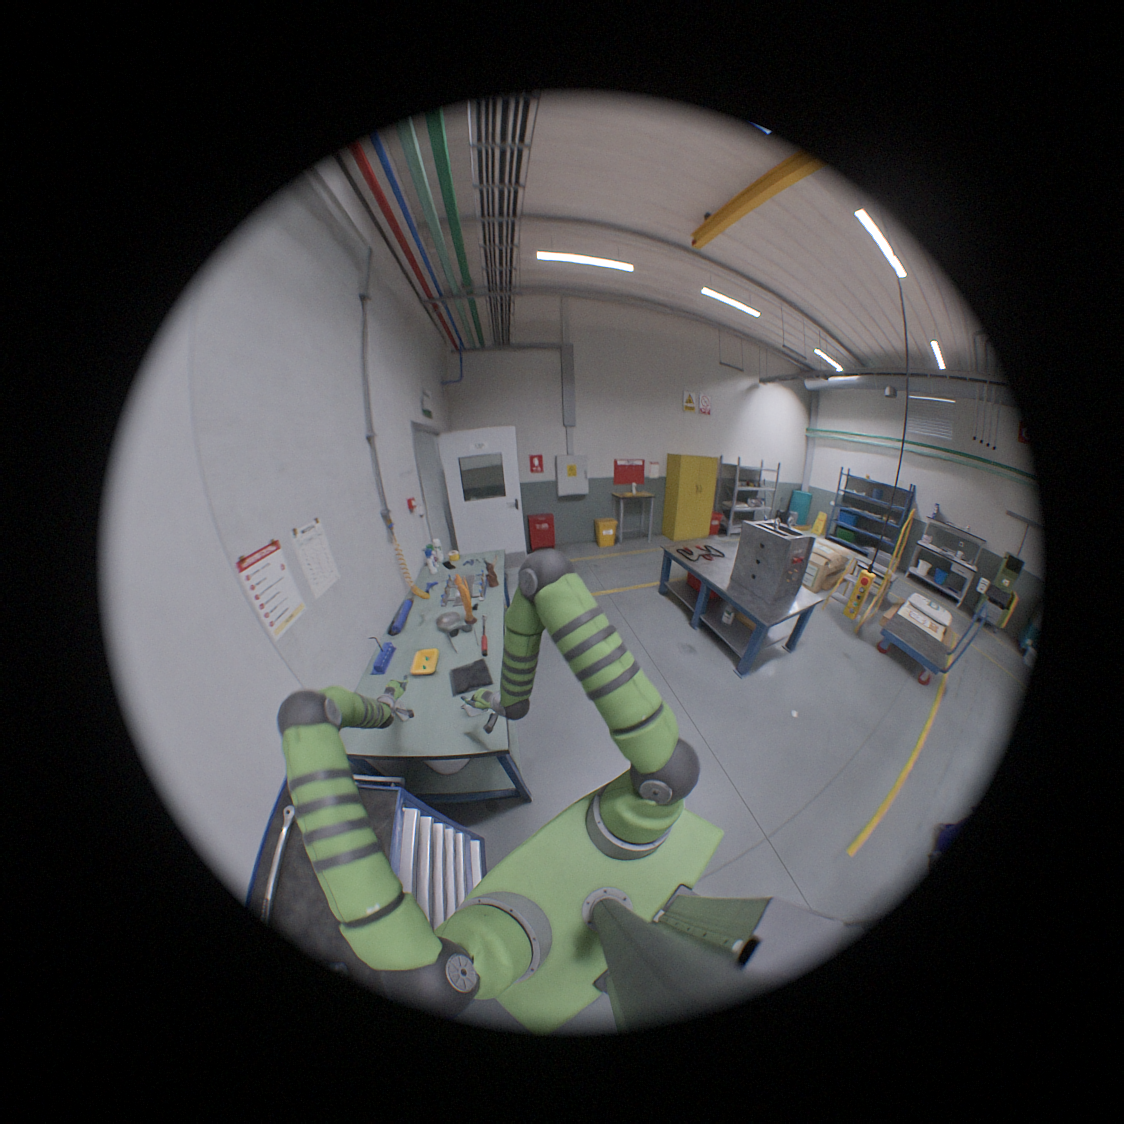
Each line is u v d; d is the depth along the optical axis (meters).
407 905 0.107
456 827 0.628
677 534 4.675
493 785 1.041
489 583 1.740
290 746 0.174
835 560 2.868
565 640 0.378
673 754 0.315
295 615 0.629
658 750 0.304
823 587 2.818
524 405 3.578
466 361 3.069
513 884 0.252
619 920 0.098
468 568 2.035
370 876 0.113
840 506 4.224
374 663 0.981
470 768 1.118
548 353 3.288
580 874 0.274
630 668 0.357
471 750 0.712
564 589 0.396
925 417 1.876
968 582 1.373
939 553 1.959
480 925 0.137
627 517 4.796
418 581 1.845
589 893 0.239
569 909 0.212
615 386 3.726
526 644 0.482
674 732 0.323
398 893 0.116
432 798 0.935
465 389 3.258
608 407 3.862
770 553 1.650
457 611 1.480
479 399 3.378
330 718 0.244
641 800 0.300
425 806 0.517
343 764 0.213
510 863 0.290
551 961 0.120
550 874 0.274
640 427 4.118
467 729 0.787
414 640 1.223
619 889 0.242
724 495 5.106
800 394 4.410
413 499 1.886
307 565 0.728
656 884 0.241
